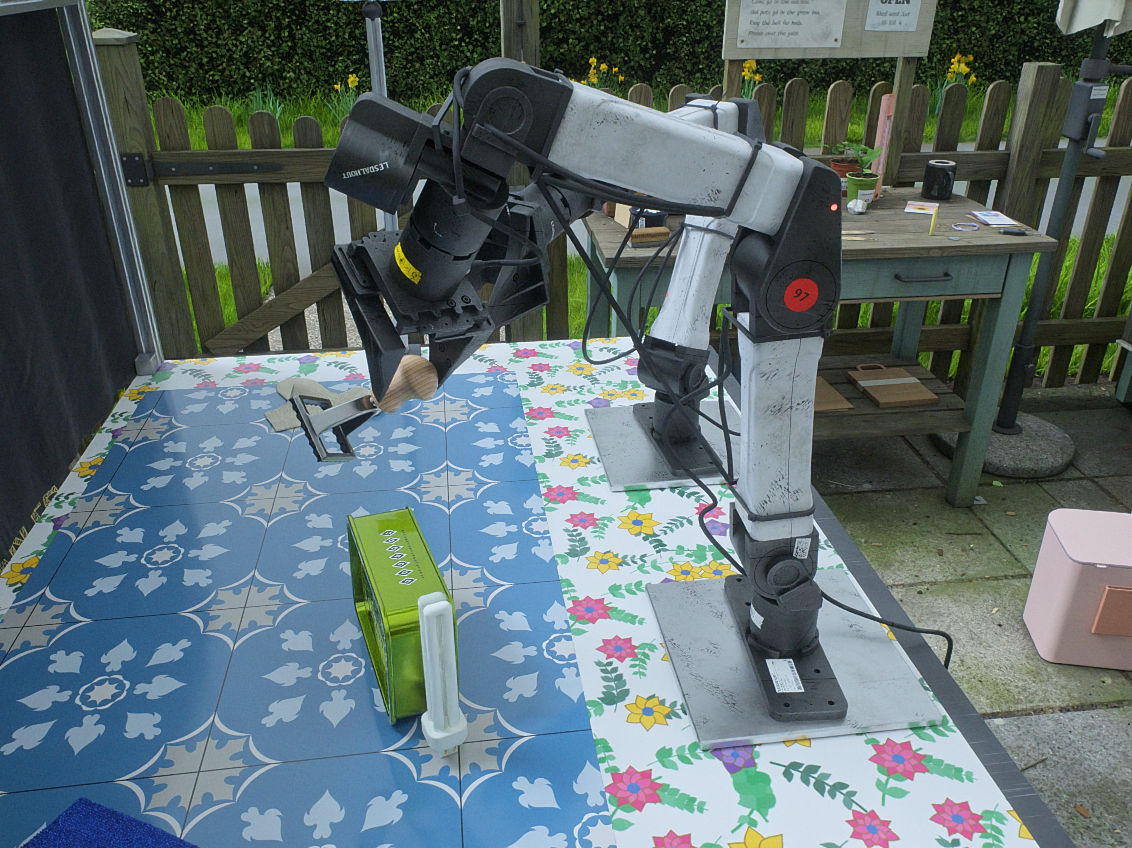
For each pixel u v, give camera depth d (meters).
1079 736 1.891
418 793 0.748
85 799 0.718
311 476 1.198
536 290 0.879
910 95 2.689
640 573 1.013
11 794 0.749
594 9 8.692
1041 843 0.713
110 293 1.401
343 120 2.561
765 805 0.739
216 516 1.113
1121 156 2.889
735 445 1.254
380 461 1.233
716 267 1.170
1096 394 3.345
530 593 0.980
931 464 2.885
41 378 1.159
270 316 2.763
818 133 7.921
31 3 1.114
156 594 0.979
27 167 1.160
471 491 1.165
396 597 0.783
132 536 1.075
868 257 2.233
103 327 1.388
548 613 0.950
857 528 2.563
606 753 0.786
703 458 1.201
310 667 0.879
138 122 2.477
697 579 1.003
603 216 2.482
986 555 2.450
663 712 0.828
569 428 1.320
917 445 2.993
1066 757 1.841
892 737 0.803
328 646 0.905
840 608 0.943
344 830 0.717
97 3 8.205
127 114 2.465
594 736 0.803
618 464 1.207
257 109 7.756
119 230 1.410
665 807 0.737
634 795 0.747
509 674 0.870
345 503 1.139
